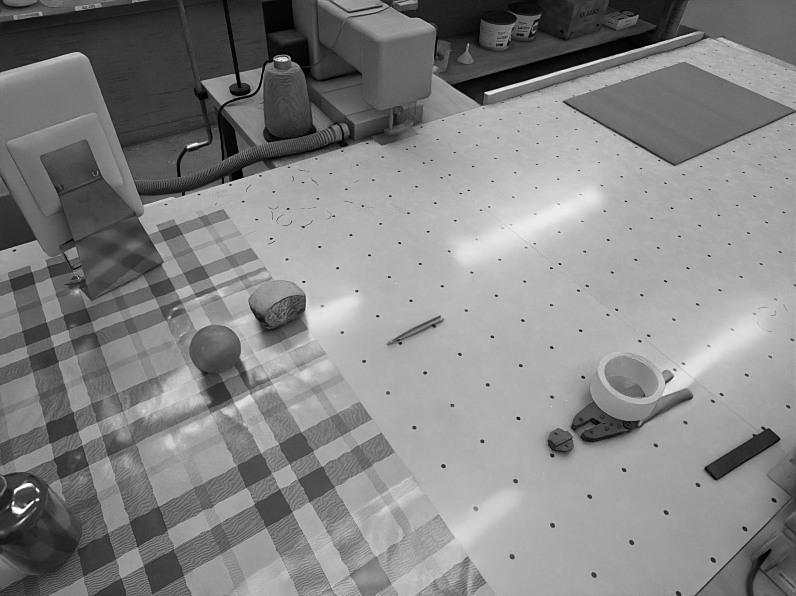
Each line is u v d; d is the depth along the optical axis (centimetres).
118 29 244.2
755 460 81.4
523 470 78.7
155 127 280.6
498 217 120.4
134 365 88.2
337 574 67.7
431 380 89.0
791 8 312.0
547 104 159.5
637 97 164.0
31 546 61.1
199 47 268.7
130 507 72.3
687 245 116.4
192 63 151.6
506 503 75.1
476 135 145.1
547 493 76.4
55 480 74.4
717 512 75.6
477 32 350.6
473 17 352.4
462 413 84.9
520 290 104.6
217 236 111.5
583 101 160.6
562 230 118.2
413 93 133.1
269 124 134.8
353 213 119.1
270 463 77.6
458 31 352.7
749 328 100.3
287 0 146.1
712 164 140.0
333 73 152.2
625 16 365.1
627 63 183.0
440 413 84.7
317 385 87.2
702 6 351.3
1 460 76.2
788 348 97.3
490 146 141.4
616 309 102.2
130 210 93.9
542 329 97.9
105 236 92.4
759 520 75.0
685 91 168.4
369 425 82.6
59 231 90.8
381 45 119.5
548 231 117.7
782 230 121.6
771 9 320.3
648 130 150.0
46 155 82.0
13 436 78.8
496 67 314.0
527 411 85.7
